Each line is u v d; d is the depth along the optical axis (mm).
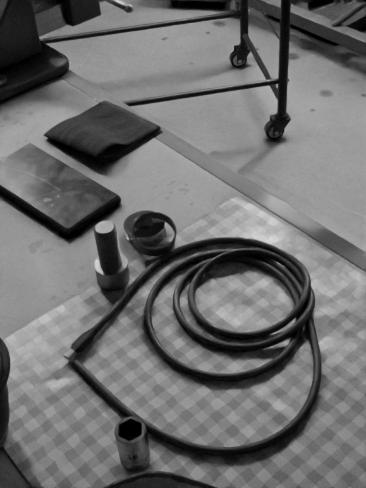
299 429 555
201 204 758
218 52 2827
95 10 1014
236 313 644
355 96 2542
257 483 524
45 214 743
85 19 1010
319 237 711
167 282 677
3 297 676
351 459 534
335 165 2261
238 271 682
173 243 705
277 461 536
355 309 640
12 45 952
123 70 2767
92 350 623
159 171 804
